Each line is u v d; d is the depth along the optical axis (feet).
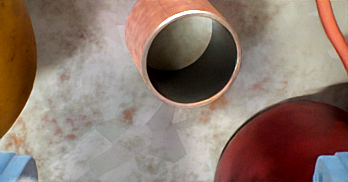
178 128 1.158
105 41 1.081
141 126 1.143
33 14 1.045
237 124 1.178
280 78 1.164
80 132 1.125
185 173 1.190
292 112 1.135
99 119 1.124
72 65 1.084
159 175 1.181
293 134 1.082
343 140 1.047
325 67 1.174
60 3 1.047
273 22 1.127
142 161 1.166
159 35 1.096
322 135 1.063
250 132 1.140
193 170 1.191
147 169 1.173
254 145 1.111
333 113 1.135
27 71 0.893
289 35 1.140
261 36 1.131
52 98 1.096
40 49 1.065
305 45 1.152
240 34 1.123
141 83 1.117
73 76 1.091
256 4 1.110
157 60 1.109
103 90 1.109
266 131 1.118
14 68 0.869
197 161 1.187
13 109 0.898
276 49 1.144
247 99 1.165
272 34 1.134
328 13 1.119
